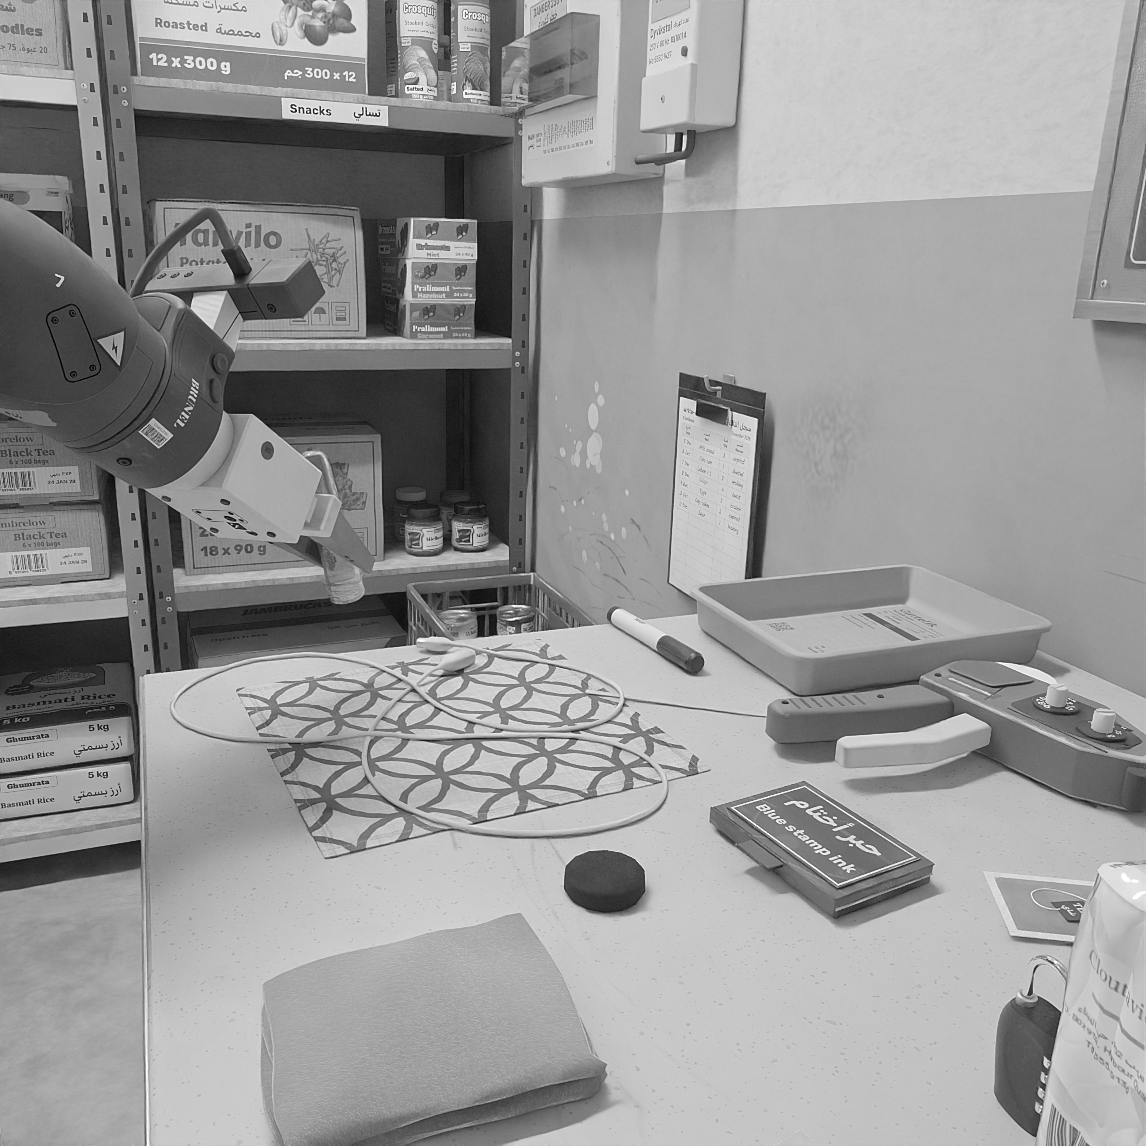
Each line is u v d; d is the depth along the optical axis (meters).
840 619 0.980
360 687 0.808
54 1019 1.654
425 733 0.734
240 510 0.654
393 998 0.439
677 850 0.601
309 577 2.008
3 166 2.055
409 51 1.874
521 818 0.630
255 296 0.642
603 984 0.489
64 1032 1.628
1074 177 0.867
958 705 0.735
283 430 2.040
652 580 1.677
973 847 0.614
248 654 2.054
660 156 1.444
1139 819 0.652
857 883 0.550
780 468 1.308
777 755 0.721
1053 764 0.676
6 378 0.511
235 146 2.198
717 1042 0.455
